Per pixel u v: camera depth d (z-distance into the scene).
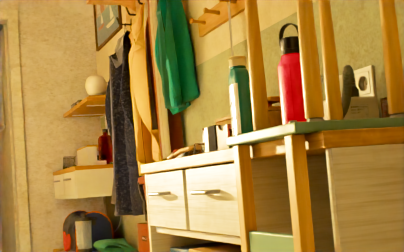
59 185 4.128
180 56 2.771
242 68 1.419
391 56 1.161
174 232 1.838
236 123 1.410
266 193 1.367
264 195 1.365
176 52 2.782
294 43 1.507
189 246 1.975
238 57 1.427
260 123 1.279
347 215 1.038
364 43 1.674
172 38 2.740
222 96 2.537
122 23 3.867
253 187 1.358
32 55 4.408
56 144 4.407
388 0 1.169
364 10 1.667
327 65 1.351
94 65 4.550
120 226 4.139
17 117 4.319
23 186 4.290
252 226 1.258
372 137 1.069
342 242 1.030
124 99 3.365
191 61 2.766
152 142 3.079
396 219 1.070
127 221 3.971
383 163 1.071
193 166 1.591
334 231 1.042
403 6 1.527
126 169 3.507
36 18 4.441
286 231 1.375
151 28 2.958
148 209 2.002
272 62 2.142
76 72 4.501
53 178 4.378
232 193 1.407
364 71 1.666
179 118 2.947
